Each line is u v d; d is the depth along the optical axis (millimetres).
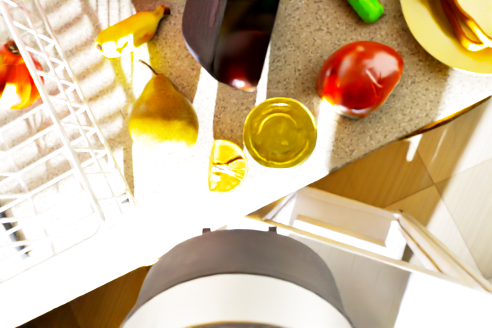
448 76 530
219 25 424
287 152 464
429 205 1397
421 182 1402
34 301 630
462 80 527
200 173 585
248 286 125
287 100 462
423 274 592
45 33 623
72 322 1619
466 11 494
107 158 608
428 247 872
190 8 472
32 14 567
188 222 588
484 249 1370
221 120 579
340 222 1298
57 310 1629
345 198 1310
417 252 946
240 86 469
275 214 870
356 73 496
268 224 630
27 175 630
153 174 596
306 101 560
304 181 561
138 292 1572
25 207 631
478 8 493
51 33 594
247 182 574
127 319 137
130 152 602
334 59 511
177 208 591
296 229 660
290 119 463
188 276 133
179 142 525
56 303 624
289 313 118
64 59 591
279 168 464
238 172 553
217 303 118
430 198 1397
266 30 486
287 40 563
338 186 1447
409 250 1409
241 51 457
